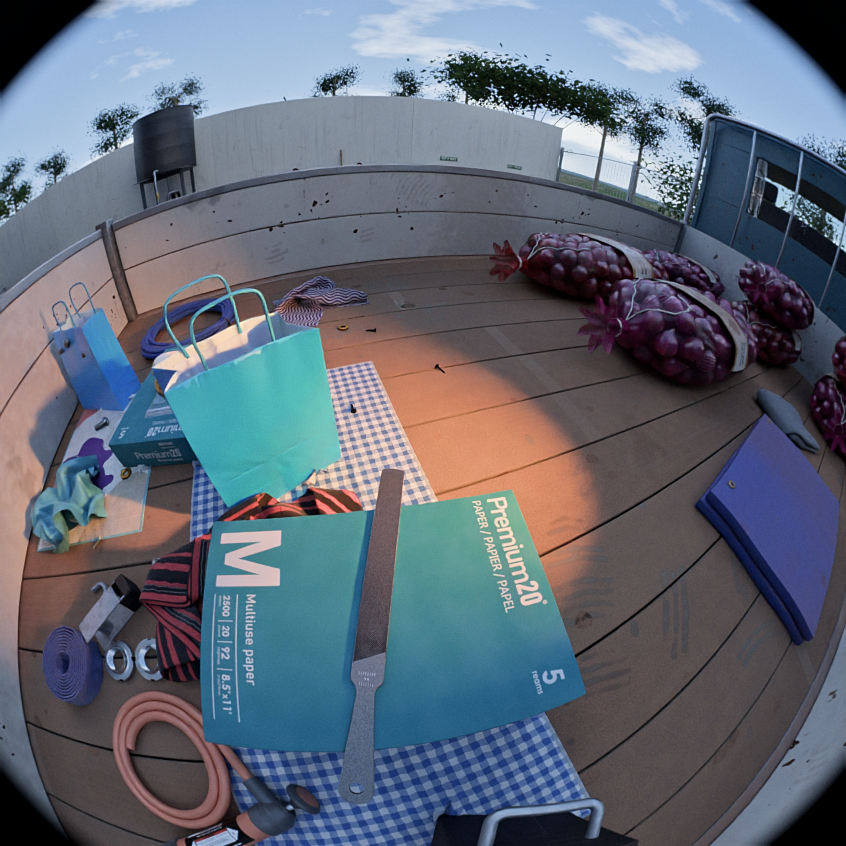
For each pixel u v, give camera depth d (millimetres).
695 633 307
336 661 212
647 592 361
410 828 167
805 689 158
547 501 469
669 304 635
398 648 223
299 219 955
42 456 398
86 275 576
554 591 372
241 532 282
